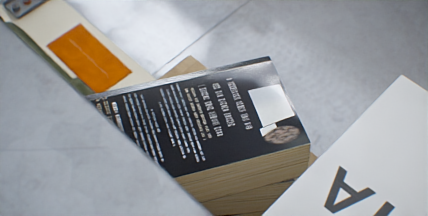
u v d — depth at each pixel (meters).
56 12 2.065
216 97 0.608
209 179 0.572
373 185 0.446
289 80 2.844
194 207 0.265
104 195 0.268
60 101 0.292
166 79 0.625
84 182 0.271
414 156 0.457
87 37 2.009
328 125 2.724
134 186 0.270
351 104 2.775
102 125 0.285
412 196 0.441
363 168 0.453
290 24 3.004
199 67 0.798
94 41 2.001
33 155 0.278
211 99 0.606
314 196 0.442
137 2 3.091
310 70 2.869
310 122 2.733
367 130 0.468
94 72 1.941
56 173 0.274
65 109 0.290
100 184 0.271
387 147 0.461
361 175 0.450
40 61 0.304
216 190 0.588
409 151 0.459
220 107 0.600
